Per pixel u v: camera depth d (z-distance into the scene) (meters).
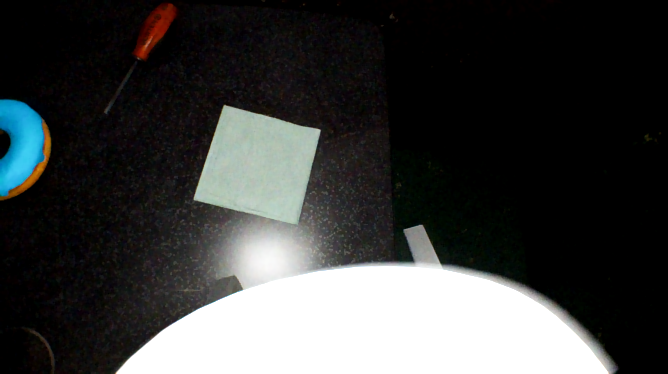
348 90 0.397
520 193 0.749
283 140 0.366
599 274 0.584
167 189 0.343
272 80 0.385
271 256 0.344
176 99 0.364
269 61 0.389
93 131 0.343
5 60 0.343
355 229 0.363
